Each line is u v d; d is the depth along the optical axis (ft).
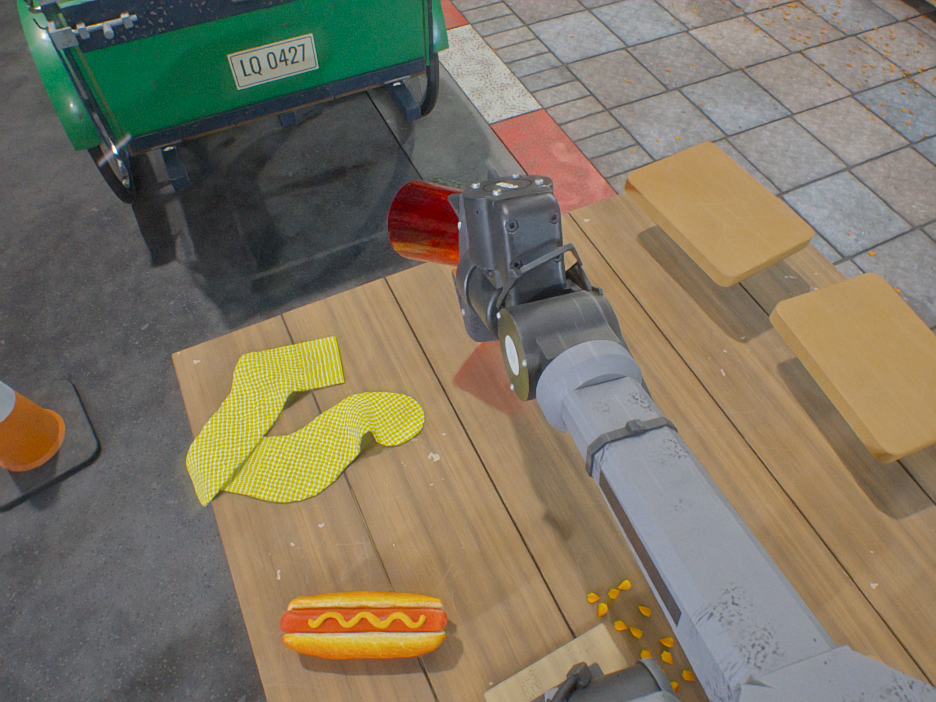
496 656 1.968
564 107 7.499
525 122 7.320
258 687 4.161
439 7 5.829
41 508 4.804
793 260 2.860
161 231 6.366
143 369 5.486
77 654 4.253
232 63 4.731
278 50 4.810
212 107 4.932
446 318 2.670
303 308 2.693
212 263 6.141
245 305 5.868
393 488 2.264
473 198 1.289
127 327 5.725
